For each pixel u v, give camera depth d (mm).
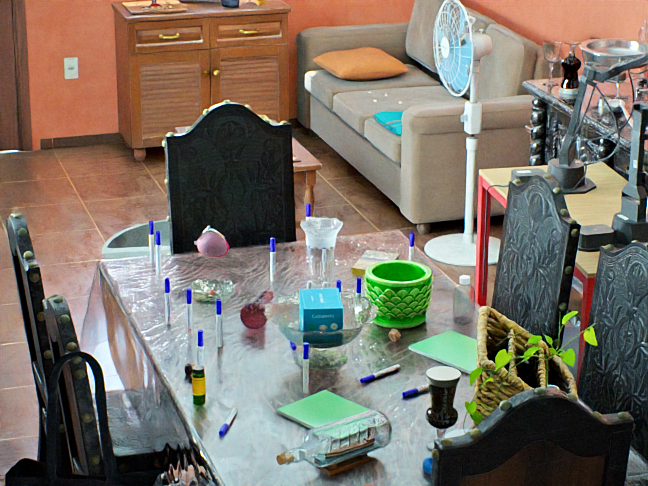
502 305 5146
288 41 9274
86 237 7695
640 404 4356
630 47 6587
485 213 5790
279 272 5123
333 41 9046
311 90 8935
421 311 4693
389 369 4409
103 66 8990
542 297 4879
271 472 3878
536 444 3376
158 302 4881
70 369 3783
